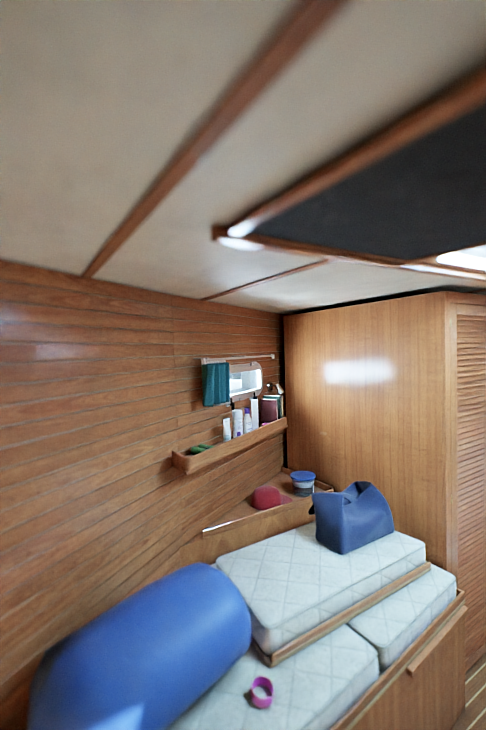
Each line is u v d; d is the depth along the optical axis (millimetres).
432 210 669
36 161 491
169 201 635
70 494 1148
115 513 1319
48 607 1076
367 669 1167
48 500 1079
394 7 285
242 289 1523
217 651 1011
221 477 1989
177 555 1659
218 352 1969
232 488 2099
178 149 474
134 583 1405
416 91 381
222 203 651
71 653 904
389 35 311
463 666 1603
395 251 952
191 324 1763
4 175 525
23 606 1008
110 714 835
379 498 1748
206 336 1872
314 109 404
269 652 1182
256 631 1227
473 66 349
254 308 2296
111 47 313
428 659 1342
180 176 530
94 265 1033
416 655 1330
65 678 868
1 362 960
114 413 1320
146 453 1477
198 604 1076
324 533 1624
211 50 320
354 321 2049
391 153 466
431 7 286
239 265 1128
